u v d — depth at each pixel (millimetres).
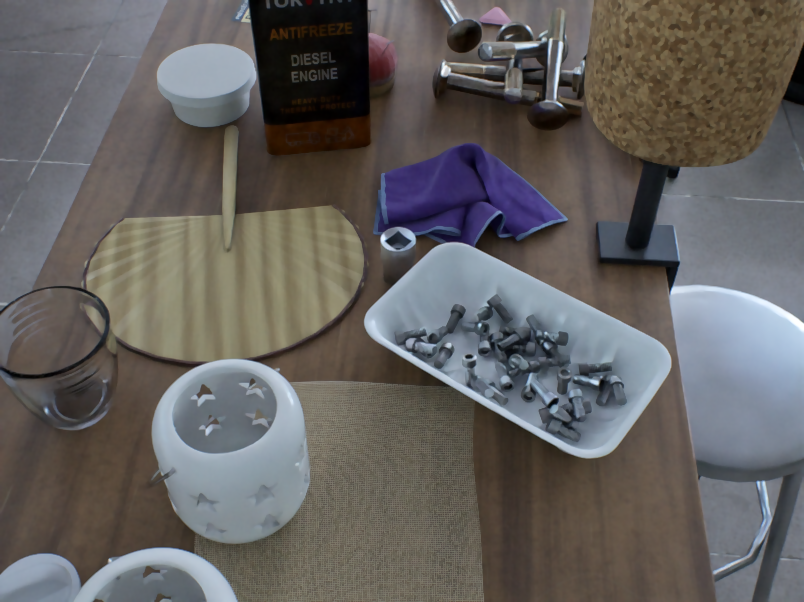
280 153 960
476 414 747
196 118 985
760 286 1866
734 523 1512
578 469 713
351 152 968
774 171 2105
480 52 941
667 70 644
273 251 865
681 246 1941
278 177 940
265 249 867
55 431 734
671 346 795
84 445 725
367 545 669
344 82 911
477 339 793
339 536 674
